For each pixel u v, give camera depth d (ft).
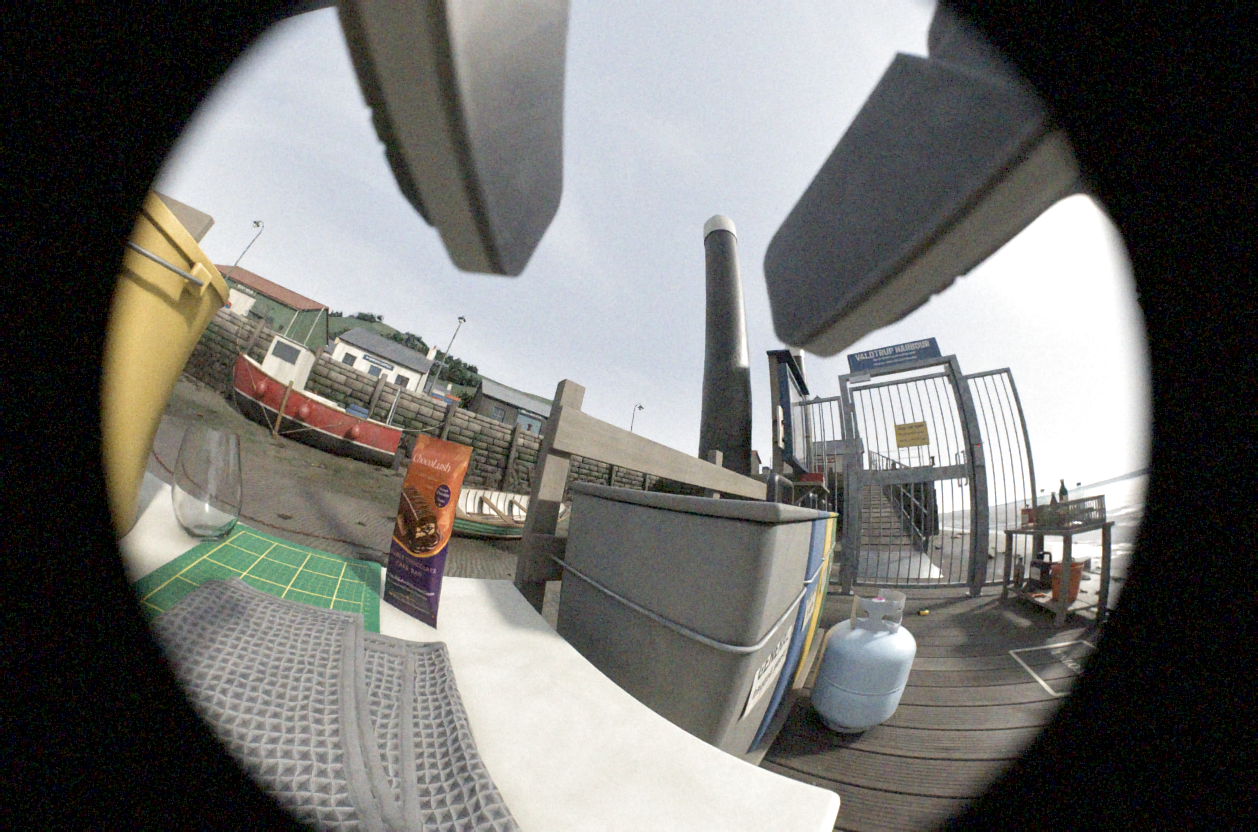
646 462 2.316
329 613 0.335
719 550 0.818
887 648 1.077
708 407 6.331
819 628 3.106
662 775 0.217
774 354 6.212
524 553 1.521
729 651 0.624
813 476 6.184
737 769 0.211
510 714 0.335
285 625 0.168
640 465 2.258
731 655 0.635
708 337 7.195
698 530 0.904
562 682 0.504
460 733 0.209
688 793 0.167
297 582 0.347
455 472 0.724
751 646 0.625
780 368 6.027
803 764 0.690
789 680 1.404
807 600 1.442
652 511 1.091
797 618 1.307
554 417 1.828
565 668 0.573
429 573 0.601
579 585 1.271
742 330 6.823
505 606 0.881
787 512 0.769
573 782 0.186
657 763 0.250
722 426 5.877
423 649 0.414
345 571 0.575
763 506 0.757
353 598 0.470
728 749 0.563
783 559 0.838
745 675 0.608
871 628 1.333
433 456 0.743
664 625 0.847
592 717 0.384
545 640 0.709
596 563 1.234
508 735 0.270
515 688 0.431
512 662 0.538
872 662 1.065
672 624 0.806
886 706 0.753
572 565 1.368
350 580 0.546
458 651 0.501
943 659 1.096
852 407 6.616
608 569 1.161
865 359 6.653
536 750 0.250
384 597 0.567
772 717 1.169
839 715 0.964
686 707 0.623
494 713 0.322
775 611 0.791
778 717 1.297
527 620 0.818
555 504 1.708
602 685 0.520
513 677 0.473
